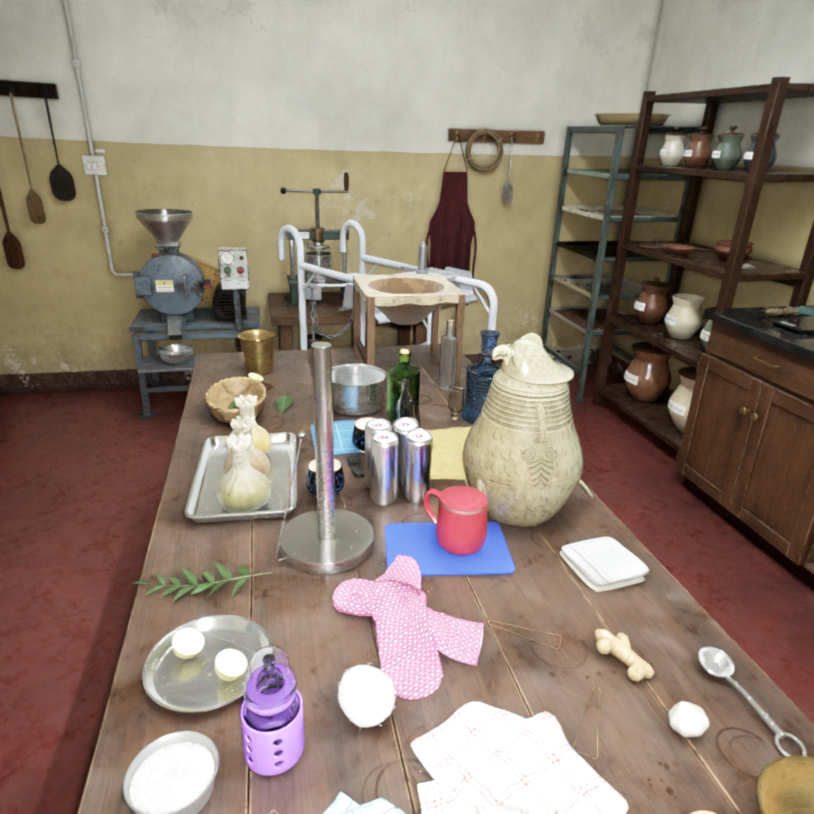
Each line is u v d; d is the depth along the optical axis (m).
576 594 1.055
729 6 3.224
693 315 3.198
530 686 0.877
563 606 1.027
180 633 0.906
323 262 3.565
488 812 0.693
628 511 2.777
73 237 3.525
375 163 3.720
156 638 0.940
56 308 3.647
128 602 2.160
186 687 0.860
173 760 0.733
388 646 0.930
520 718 0.800
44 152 3.344
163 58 3.298
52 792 1.559
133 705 0.833
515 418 1.141
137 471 2.971
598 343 4.534
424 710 0.835
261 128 3.518
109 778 0.743
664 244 3.388
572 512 1.286
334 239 3.573
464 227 3.943
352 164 3.694
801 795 0.736
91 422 3.444
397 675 0.880
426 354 2.186
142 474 2.947
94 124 3.343
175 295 3.370
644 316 3.509
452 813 0.701
